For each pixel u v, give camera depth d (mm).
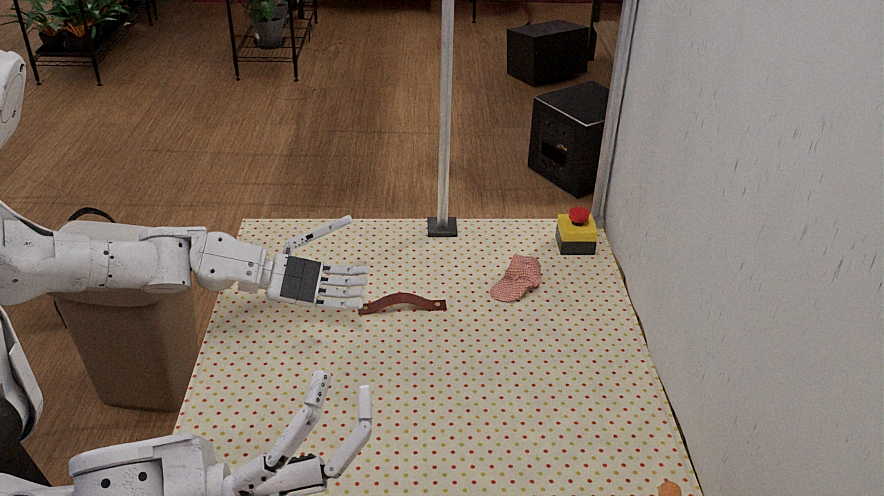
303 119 3788
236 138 3609
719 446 1029
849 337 734
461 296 1436
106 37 4266
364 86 4131
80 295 1921
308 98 3991
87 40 3928
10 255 1110
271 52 4503
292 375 1259
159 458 684
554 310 1408
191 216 3055
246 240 1572
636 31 1410
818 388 789
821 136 776
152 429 2161
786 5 852
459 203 3177
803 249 809
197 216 3056
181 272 1276
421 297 1413
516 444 1150
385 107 3921
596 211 1631
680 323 1179
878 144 685
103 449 667
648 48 1334
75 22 3889
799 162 819
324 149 3538
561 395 1234
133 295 1906
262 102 3939
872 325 699
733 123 988
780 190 861
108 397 2198
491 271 1502
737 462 972
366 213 3100
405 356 1301
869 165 698
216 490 677
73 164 3375
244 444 1140
